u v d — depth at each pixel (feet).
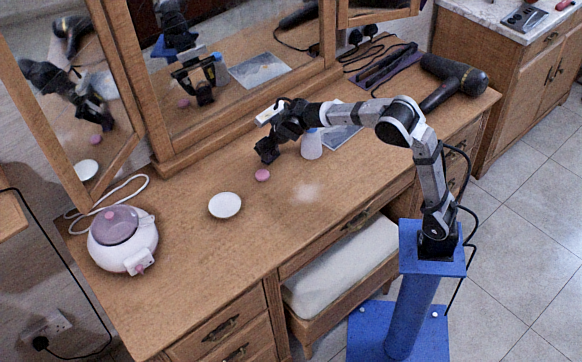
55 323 4.791
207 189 4.258
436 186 3.307
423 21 6.250
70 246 3.931
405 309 4.545
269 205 4.092
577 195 6.956
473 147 5.365
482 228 6.703
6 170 3.580
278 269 3.913
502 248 6.455
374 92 4.999
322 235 4.060
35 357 5.020
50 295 4.657
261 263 3.716
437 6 6.263
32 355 4.969
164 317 3.453
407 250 3.905
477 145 5.430
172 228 3.995
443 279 6.217
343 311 5.168
